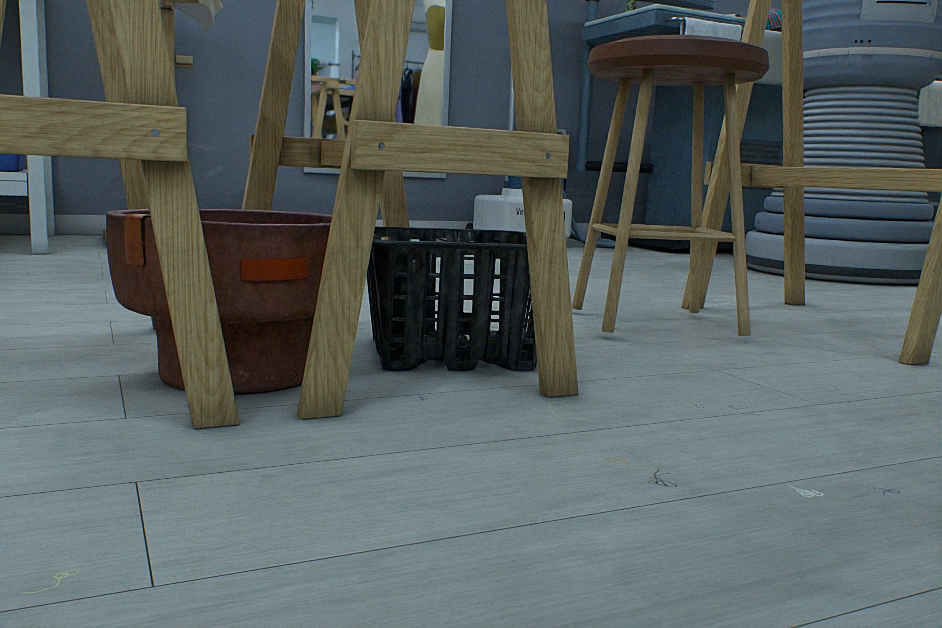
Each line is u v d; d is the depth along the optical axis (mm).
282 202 3151
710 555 601
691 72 1402
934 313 1300
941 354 1397
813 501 713
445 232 1335
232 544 585
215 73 2966
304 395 878
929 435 924
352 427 862
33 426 820
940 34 2375
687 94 3309
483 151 893
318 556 573
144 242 886
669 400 1024
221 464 739
